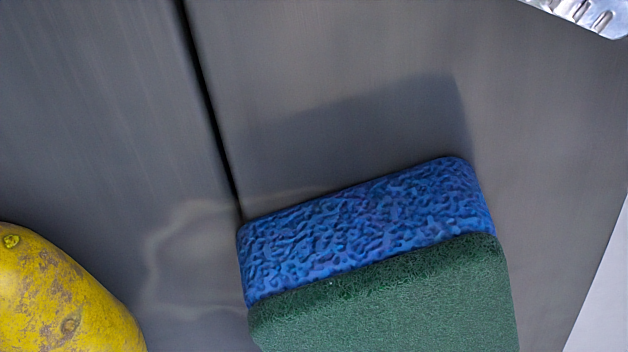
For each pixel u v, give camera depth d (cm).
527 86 17.5
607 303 54.3
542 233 23.1
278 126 17.7
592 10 15.1
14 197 18.4
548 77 17.3
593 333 53.2
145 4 14.3
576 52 16.7
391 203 19.0
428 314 19.3
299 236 19.4
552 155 19.9
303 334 19.2
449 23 15.7
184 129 17.4
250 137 17.9
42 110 16.2
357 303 18.3
